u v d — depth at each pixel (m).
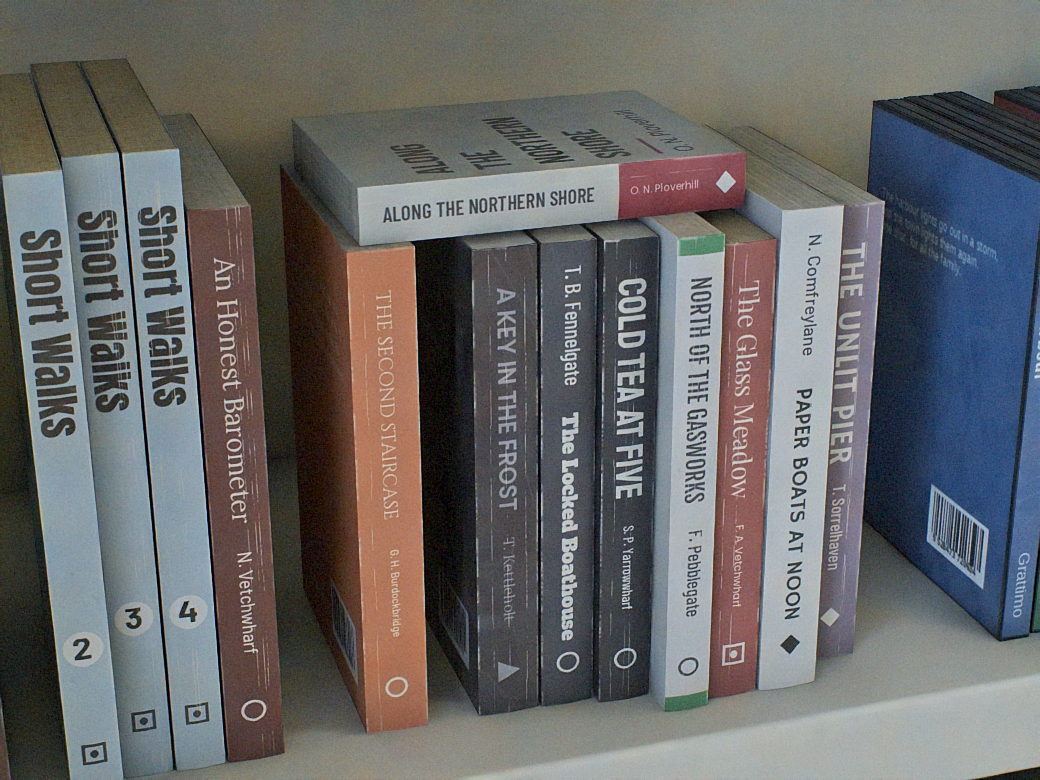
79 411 0.584
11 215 0.556
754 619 0.695
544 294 0.636
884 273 0.796
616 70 0.895
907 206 0.770
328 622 0.733
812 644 0.707
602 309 0.642
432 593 0.743
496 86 0.879
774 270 0.645
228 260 0.596
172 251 0.590
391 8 0.851
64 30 0.810
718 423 0.660
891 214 0.784
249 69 0.841
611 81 0.896
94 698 0.621
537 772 0.661
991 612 0.744
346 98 0.859
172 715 0.650
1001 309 0.709
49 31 0.808
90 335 0.593
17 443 0.871
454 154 0.649
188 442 0.615
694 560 0.672
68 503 0.593
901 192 0.774
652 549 0.685
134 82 0.668
